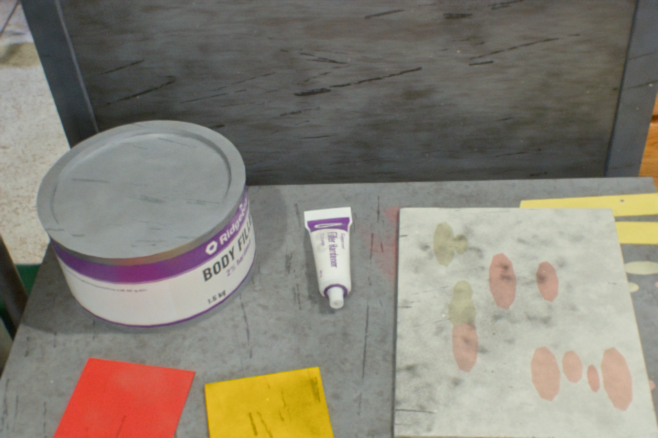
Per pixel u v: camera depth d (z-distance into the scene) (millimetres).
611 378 628
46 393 657
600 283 690
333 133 802
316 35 731
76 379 664
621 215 747
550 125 786
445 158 817
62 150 2234
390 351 664
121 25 731
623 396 617
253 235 726
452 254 721
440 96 769
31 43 2597
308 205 781
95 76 768
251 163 830
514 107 774
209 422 626
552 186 779
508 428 606
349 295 705
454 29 722
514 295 687
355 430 618
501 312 676
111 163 711
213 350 675
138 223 660
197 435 623
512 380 633
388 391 639
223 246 667
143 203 675
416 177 835
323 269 699
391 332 677
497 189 780
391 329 679
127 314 676
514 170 824
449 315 678
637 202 756
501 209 754
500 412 615
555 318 669
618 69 743
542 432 602
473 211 754
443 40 730
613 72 745
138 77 767
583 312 671
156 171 700
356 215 769
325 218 766
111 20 728
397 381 639
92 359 671
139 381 656
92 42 744
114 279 648
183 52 747
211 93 776
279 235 758
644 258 713
